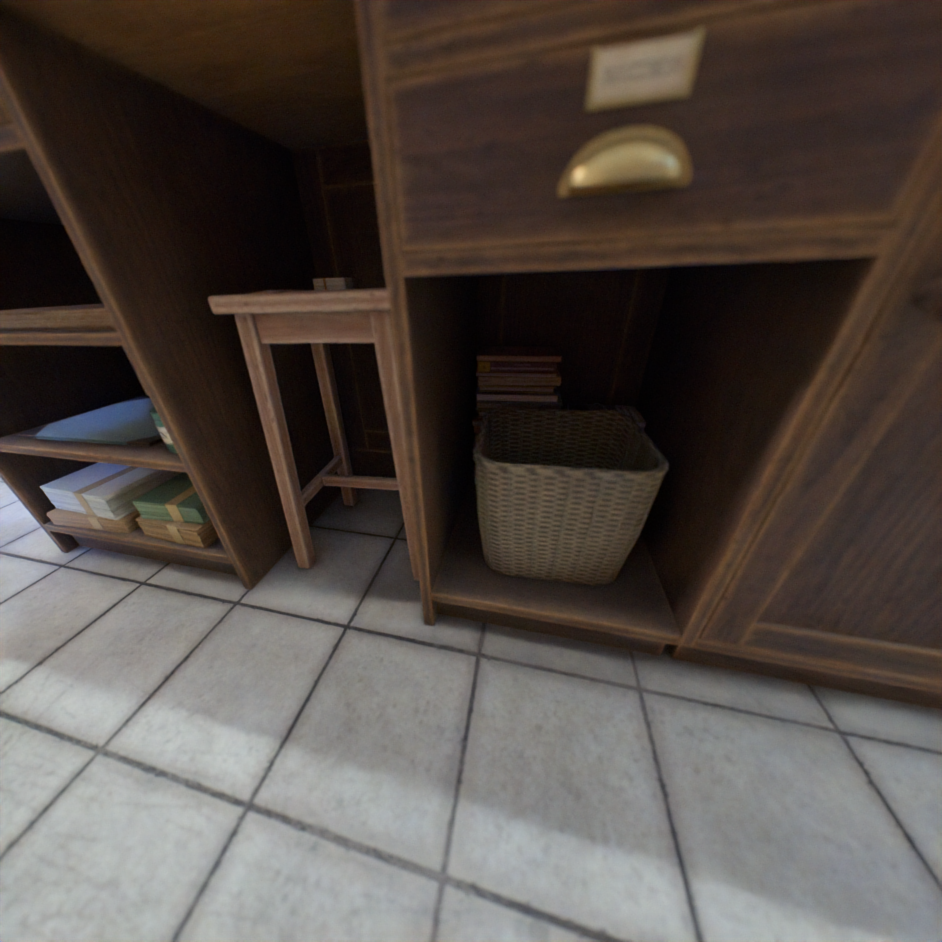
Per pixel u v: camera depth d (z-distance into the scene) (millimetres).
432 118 306
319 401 987
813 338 343
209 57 468
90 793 482
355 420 1127
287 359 843
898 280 288
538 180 310
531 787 470
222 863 418
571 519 559
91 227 456
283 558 884
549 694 574
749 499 417
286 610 742
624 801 455
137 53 454
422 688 590
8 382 800
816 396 341
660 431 712
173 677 622
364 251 866
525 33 268
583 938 362
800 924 365
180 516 764
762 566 450
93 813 463
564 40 265
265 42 443
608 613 591
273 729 543
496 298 846
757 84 253
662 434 700
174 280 566
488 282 832
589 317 820
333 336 573
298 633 692
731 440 464
